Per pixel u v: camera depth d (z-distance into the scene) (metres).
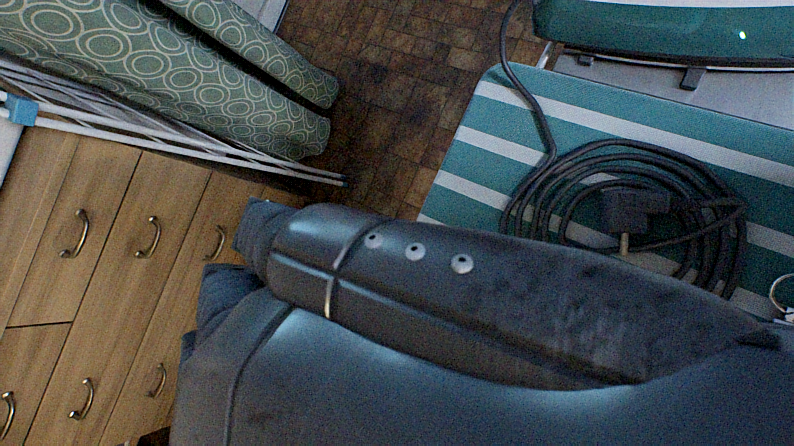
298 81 1.332
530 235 0.382
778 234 0.315
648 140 0.358
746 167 0.328
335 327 0.056
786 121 0.335
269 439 0.051
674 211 0.327
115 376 1.131
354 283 0.054
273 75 1.272
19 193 0.841
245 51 1.136
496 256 0.050
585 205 0.372
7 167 0.851
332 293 0.056
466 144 0.423
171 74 0.966
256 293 0.069
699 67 0.355
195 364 0.062
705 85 0.361
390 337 0.051
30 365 0.928
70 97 1.182
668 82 0.372
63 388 1.017
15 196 0.845
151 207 1.020
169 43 0.902
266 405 0.052
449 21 1.444
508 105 0.411
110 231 0.961
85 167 0.860
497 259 0.050
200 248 1.200
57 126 0.703
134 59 0.888
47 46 0.803
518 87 0.400
